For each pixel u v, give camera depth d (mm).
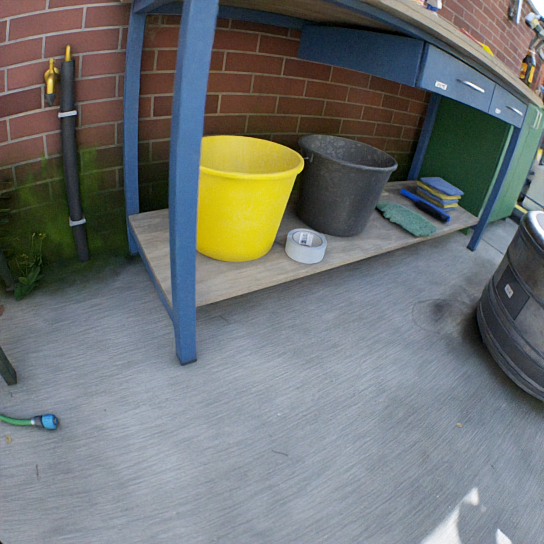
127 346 796
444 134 1612
